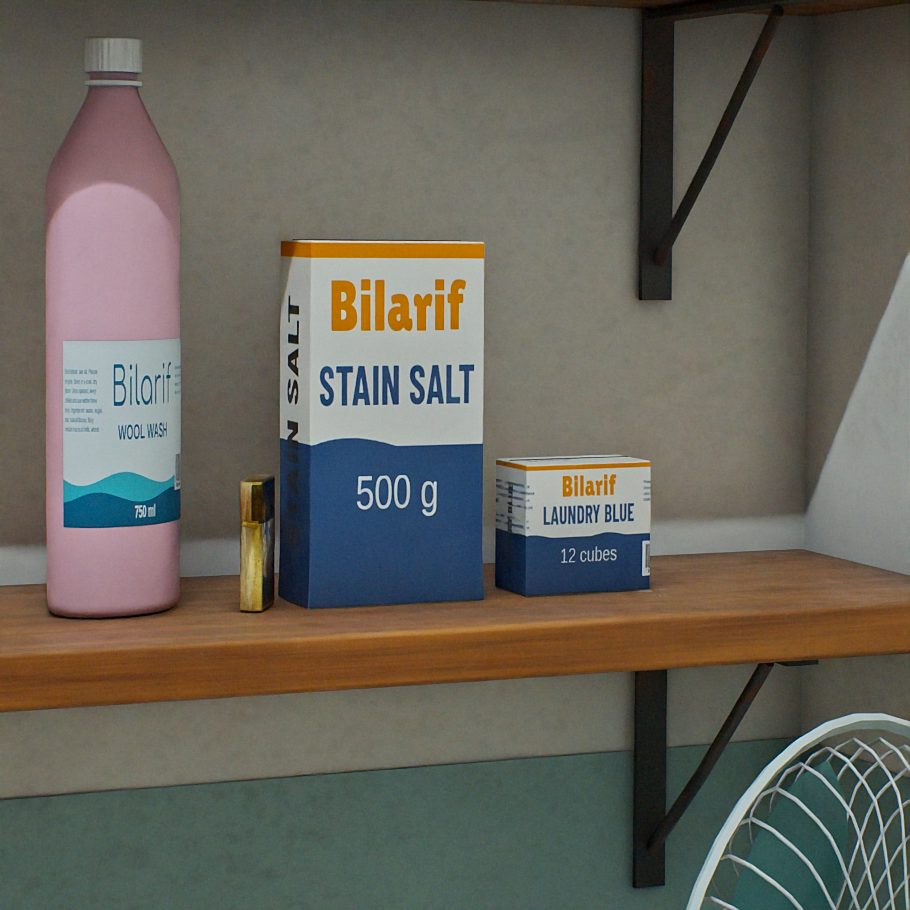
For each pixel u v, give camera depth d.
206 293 1.572
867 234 1.663
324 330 1.442
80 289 1.391
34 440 1.536
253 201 1.580
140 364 1.406
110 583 1.404
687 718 1.719
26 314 1.530
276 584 1.546
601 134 1.669
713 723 1.727
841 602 1.499
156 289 1.413
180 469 1.448
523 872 1.677
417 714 1.643
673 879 1.721
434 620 1.416
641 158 1.675
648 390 1.693
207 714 1.588
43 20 1.523
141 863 1.576
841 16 1.689
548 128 1.654
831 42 1.701
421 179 1.622
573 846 1.690
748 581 1.581
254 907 1.606
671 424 1.701
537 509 1.504
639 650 1.438
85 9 1.533
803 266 1.733
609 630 1.430
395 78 1.612
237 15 1.569
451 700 1.651
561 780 1.684
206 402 1.576
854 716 1.265
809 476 1.737
